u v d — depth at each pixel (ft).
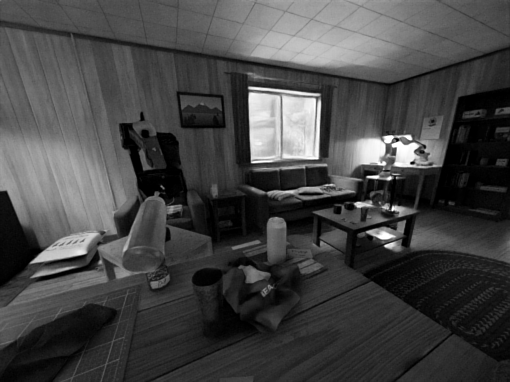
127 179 8.034
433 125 11.110
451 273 5.451
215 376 1.113
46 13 5.451
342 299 1.639
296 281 1.762
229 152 9.555
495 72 8.816
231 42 7.249
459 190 10.415
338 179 10.839
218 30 6.498
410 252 6.572
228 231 8.799
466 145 9.938
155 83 7.652
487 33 7.243
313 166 10.863
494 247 6.742
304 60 8.976
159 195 1.561
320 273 1.985
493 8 5.875
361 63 9.517
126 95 7.367
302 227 8.962
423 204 11.701
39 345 1.178
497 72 8.763
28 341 1.211
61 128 6.836
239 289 1.569
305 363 1.165
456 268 5.656
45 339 1.206
